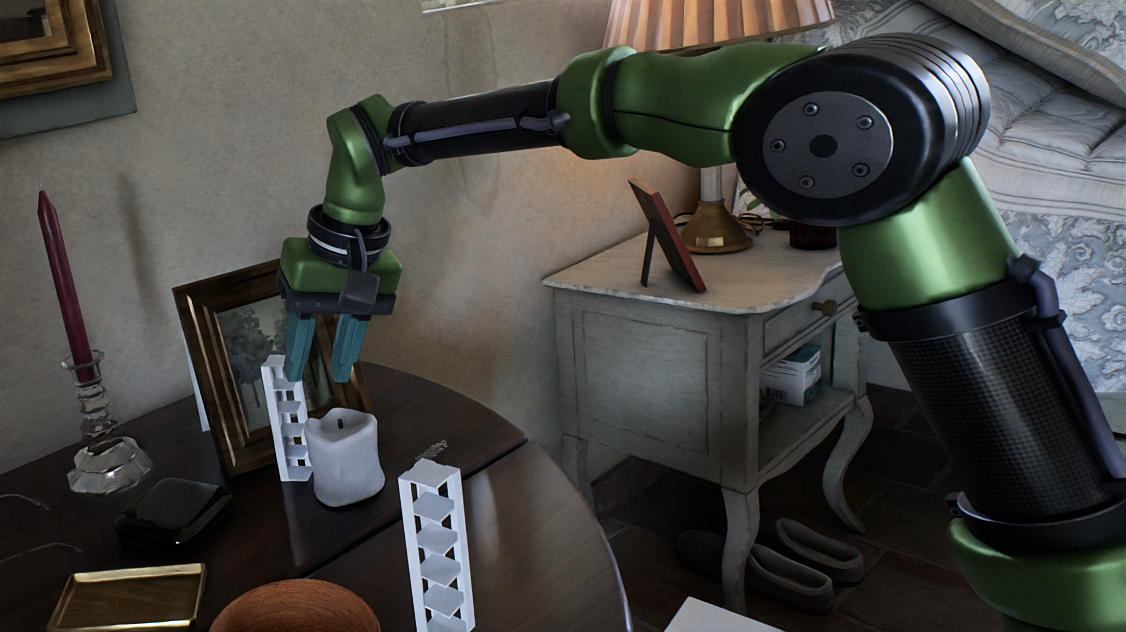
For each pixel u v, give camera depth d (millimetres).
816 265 1253
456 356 1395
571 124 409
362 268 545
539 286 1496
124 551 718
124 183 1004
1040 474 295
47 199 784
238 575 651
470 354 1414
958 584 1359
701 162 361
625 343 1350
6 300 943
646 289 1294
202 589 630
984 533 316
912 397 1954
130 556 708
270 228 1137
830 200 316
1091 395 286
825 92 305
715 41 1201
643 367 1332
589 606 541
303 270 608
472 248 1377
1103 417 285
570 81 407
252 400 825
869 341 1536
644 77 380
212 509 722
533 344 1511
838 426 1894
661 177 1675
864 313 331
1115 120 1363
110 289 1014
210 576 657
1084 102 1418
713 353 1219
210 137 1062
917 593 1358
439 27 1262
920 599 1345
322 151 1168
